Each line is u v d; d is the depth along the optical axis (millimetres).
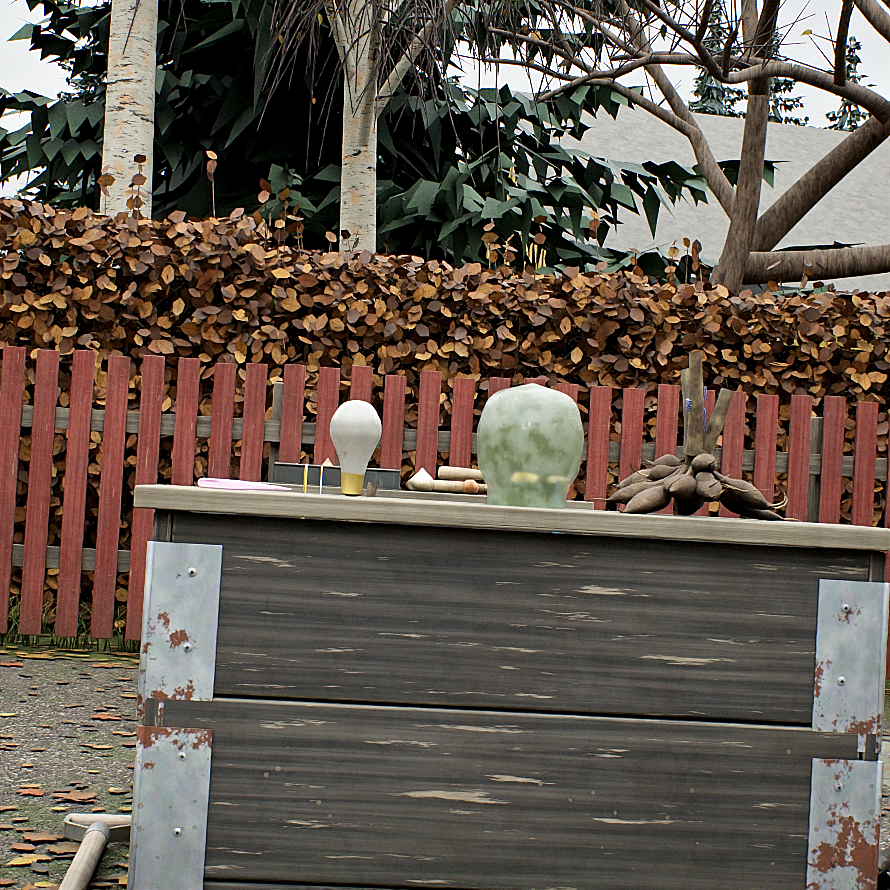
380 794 1697
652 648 1723
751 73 6143
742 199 7267
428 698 1705
